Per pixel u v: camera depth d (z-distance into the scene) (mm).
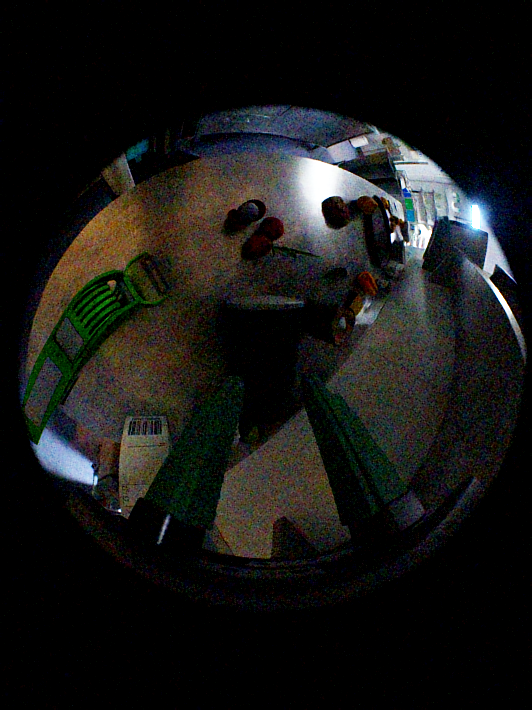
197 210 88
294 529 151
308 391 85
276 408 205
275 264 191
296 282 231
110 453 421
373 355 369
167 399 188
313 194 136
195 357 191
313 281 252
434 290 351
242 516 209
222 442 51
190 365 192
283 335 142
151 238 78
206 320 177
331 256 244
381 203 203
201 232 110
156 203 52
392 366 315
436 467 75
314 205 153
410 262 594
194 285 144
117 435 134
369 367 353
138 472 83
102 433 107
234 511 224
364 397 311
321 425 58
